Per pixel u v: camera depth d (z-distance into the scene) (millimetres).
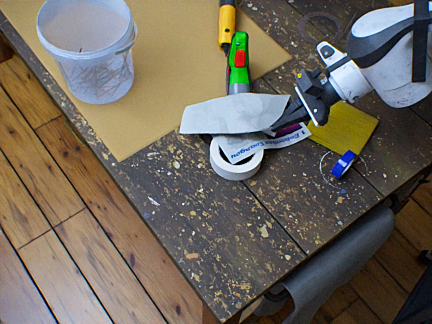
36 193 1993
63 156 2079
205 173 1056
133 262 1862
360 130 1111
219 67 1200
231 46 1094
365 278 1854
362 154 1088
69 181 2035
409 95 833
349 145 1089
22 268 1843
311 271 1039
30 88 2246
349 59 919
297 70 1201
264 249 976
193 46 1230
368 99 1162
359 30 796
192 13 1285
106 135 1097
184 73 1188
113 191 2004
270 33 1257
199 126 1055
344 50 1235
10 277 1827
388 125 1127
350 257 1081
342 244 1071
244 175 1033
